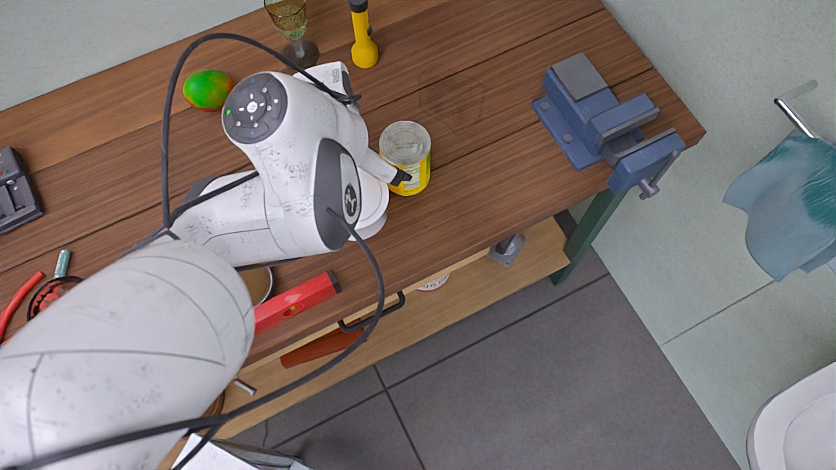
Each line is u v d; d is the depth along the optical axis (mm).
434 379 1734
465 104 1047
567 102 979
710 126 1158
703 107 1153
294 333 901
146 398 317
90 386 298
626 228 1630
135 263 376
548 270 1625
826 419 990
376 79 1069
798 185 902
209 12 1097
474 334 1781
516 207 972
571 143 998
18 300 918
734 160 1139
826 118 918
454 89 1059
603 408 1696
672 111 1034
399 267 937
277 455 1361
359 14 967
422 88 1064
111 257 952
